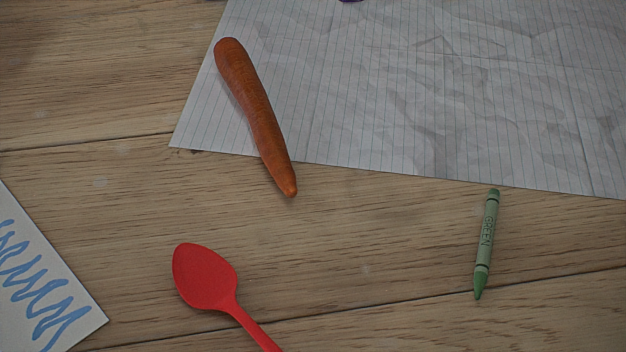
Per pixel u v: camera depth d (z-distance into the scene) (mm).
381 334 367
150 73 533
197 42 565
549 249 411
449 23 589
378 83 526
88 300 379
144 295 384
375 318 374
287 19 590
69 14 593
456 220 427
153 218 425
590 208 436
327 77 531
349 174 455
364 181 451
